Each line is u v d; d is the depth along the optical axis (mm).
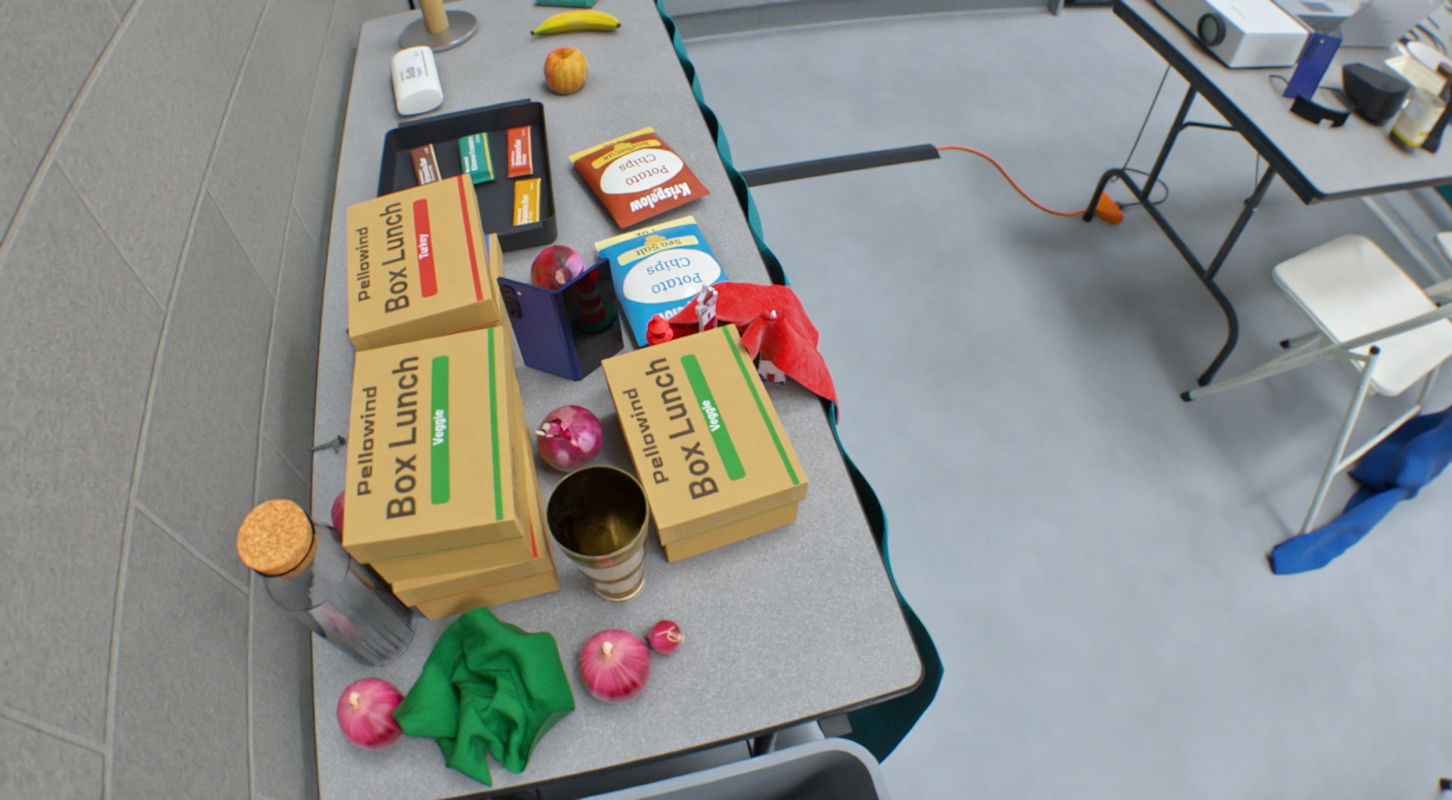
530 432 902
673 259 996
